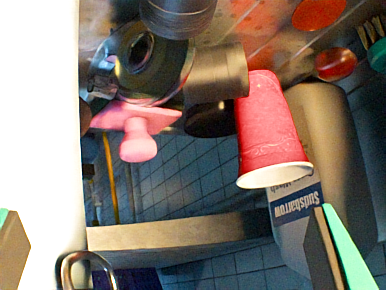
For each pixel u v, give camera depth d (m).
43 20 0.155
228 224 0.609
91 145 1.662
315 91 0.449
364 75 0.469
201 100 0.355
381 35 0.333
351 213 0.405
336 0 0.301
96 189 1.720
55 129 0.146
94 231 0.514
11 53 0.140
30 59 0.145
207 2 0.234
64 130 0.152
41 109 0.142
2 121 0.130
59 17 0.165
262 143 0.385
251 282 0.804
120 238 0.527
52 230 0.130
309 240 0.067
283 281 0.717
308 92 0.448
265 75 0.416
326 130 0.433
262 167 0.374
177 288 1.101
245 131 0.402
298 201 0.441
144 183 1.341
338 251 0.057
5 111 0.131
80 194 0.156
